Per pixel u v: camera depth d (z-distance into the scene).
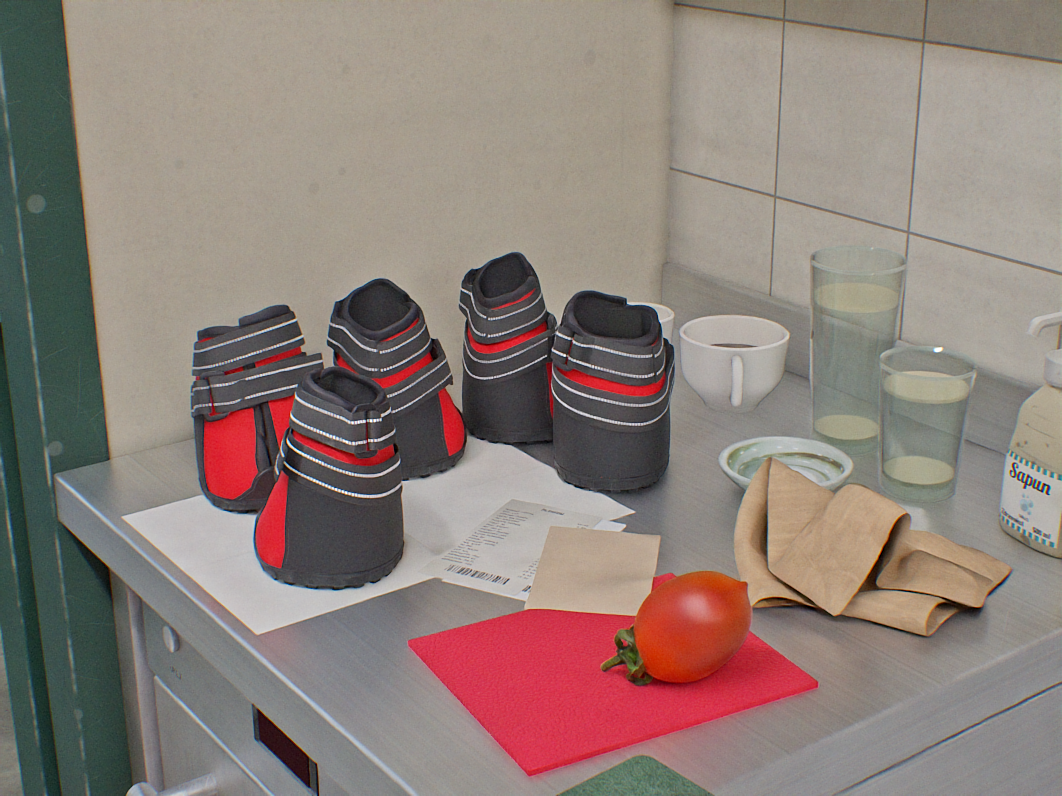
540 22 1.352
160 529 1.108
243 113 1.214
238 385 1.113
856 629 0.971
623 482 1.153
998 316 1.209
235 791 1.149
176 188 1.199
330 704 0.894
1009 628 0.971
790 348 1.392
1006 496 1.085
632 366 1.128
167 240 1.207
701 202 1.458
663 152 1.475
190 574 1.043
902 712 0.893
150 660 1.235
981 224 1.204
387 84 1.281
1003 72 1.158
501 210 1.384
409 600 1.009
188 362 1.247
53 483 1.202
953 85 1.198
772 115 1.360
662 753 0.847
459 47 1.311
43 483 1.212
